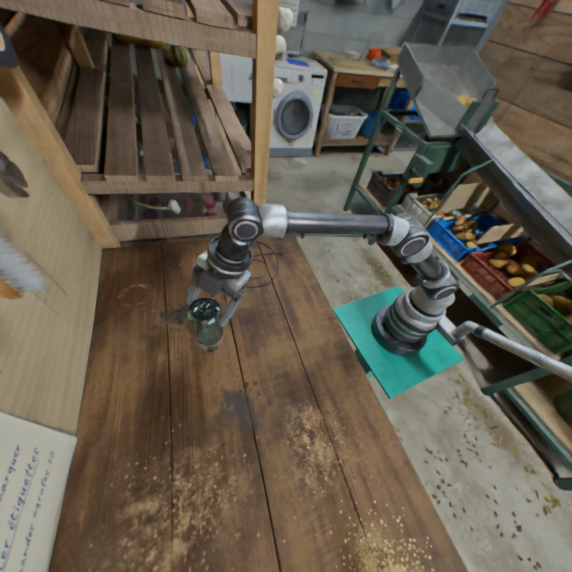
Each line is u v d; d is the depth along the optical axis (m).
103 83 1.002
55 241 0.543
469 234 1.785
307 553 0.447
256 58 0.593
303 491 0.492
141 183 0.712
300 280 0.819
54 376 0.463
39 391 0.424
